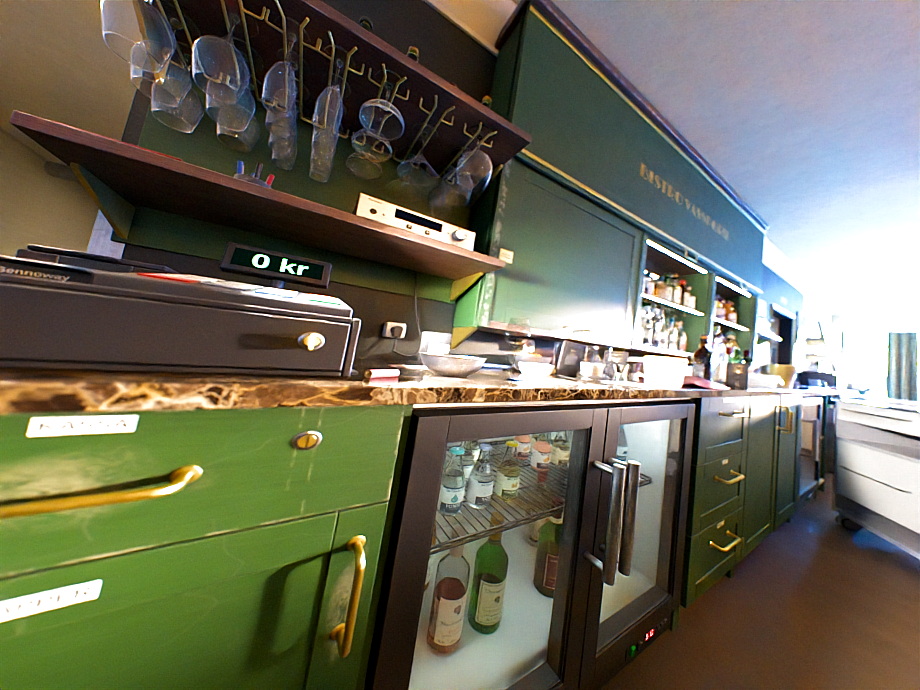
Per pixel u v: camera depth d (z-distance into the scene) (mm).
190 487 261
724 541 946
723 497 942
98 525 232
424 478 388
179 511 257
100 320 252
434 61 1037
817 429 1462
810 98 1345
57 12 1264
